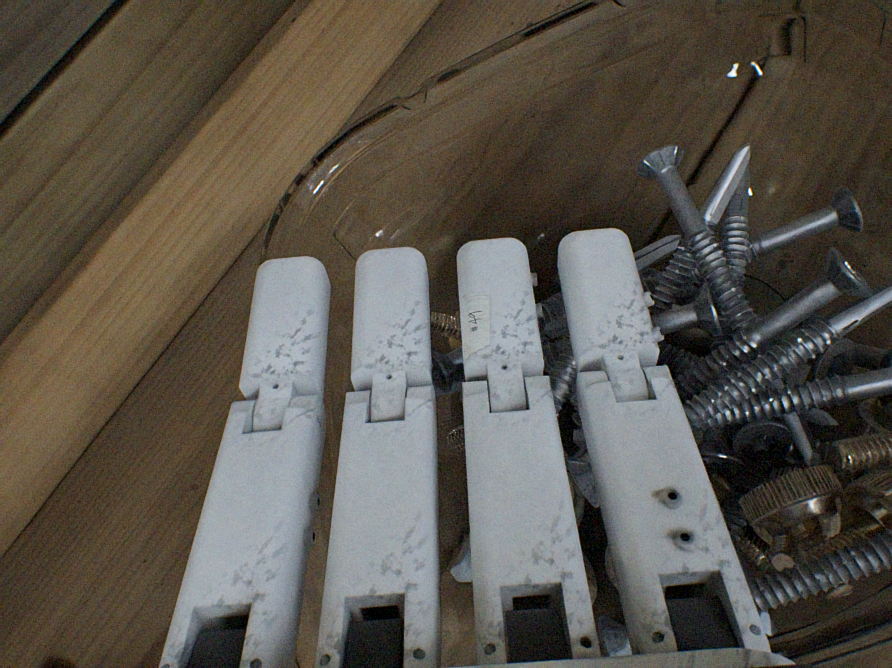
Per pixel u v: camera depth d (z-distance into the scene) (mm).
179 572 240
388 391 124
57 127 249
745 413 151
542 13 309
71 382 269
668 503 99
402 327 130
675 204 172
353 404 120
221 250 298
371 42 317
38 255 260
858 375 143
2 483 263
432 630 91
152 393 287
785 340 147
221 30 281
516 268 136
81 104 253
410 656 87
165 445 270
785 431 151
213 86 287
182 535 247
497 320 129
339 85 313
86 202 266
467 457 112
